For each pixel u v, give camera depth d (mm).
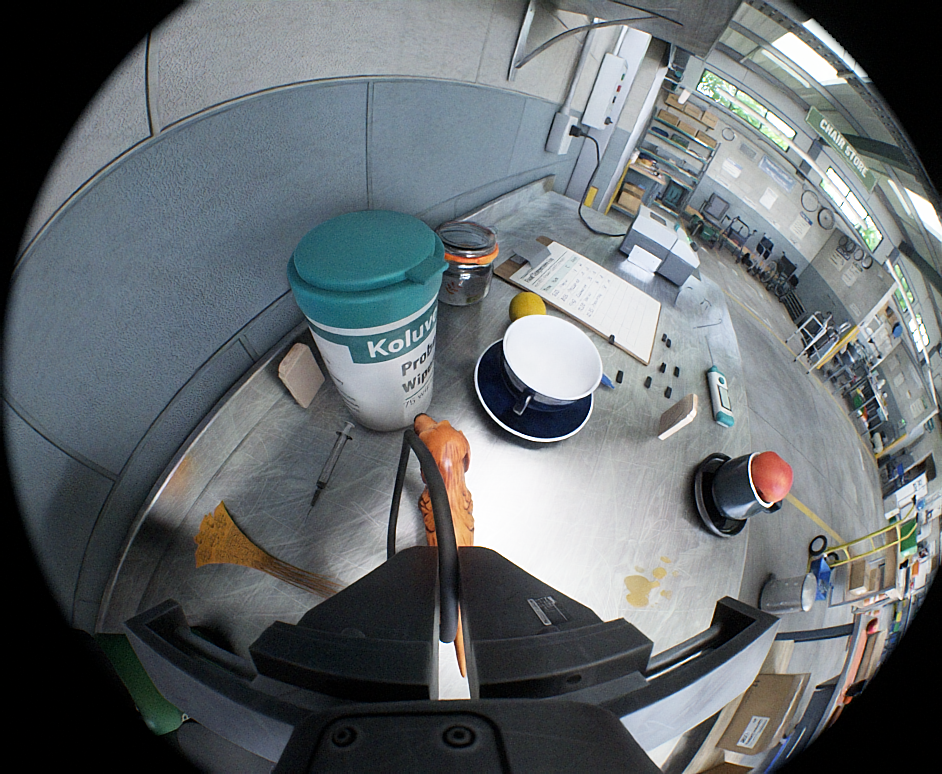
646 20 132
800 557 1085
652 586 243
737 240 4012
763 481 227
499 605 64
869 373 2214
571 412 341
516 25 205
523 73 315
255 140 118
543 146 596
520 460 308
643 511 296
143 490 131
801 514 1307
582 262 564
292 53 81
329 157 191
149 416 133
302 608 178
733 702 420
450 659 181
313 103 135
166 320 129
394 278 146
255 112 100
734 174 3432
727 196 3859
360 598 61
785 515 1286
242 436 246
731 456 367
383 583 72
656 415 381
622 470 322
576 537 269
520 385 276
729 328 601
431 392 308
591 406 341
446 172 362
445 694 158
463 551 104
